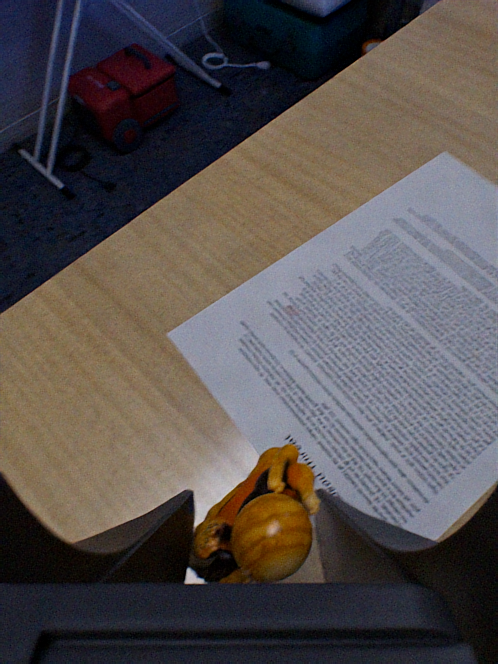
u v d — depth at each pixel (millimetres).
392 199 368
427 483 264
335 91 437
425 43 468
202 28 1980
